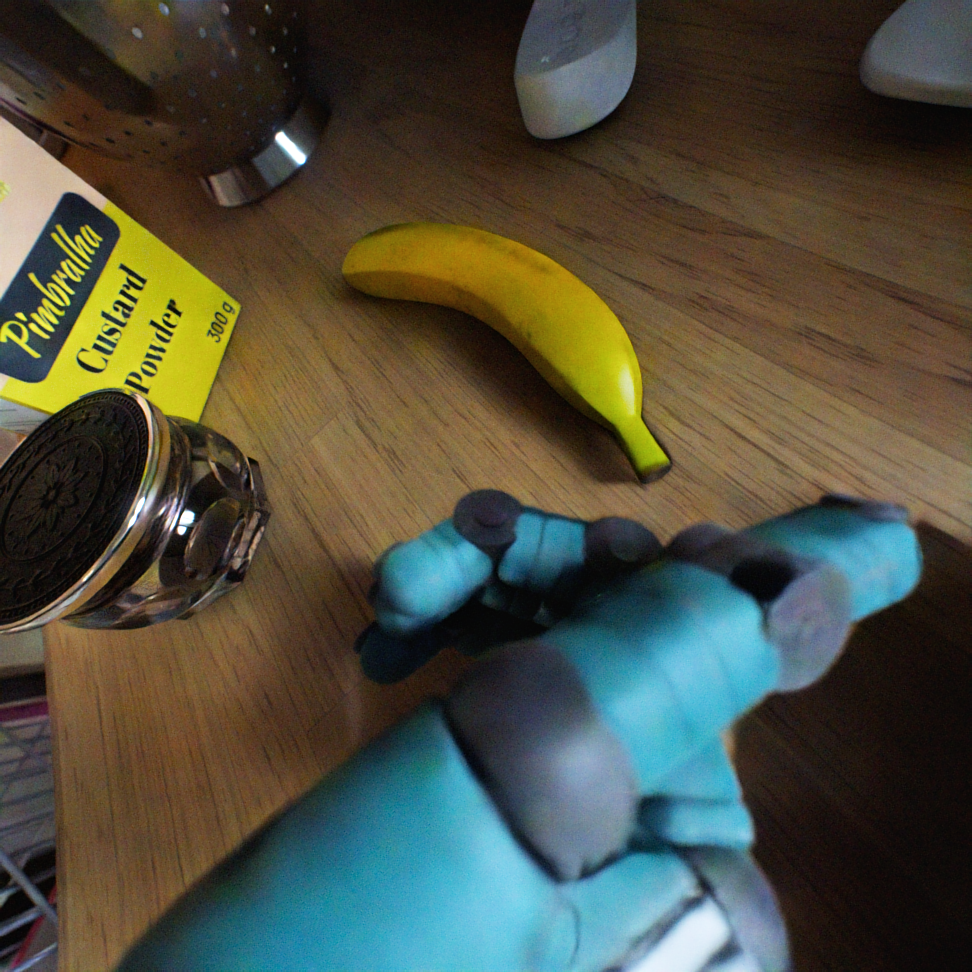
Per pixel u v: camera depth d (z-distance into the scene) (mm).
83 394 177
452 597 79
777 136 173
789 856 103
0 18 189
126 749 177
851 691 109
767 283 153
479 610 106
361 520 177
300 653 165
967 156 146
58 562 143
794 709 111
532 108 196
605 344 135
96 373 195
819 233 153
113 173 409
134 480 146
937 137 151
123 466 150
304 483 195
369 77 308
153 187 370
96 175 421
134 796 168
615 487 146
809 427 132
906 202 147
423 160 252
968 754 100
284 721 158
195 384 235
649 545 82
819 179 160
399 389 195
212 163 271
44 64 203
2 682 596
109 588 149
